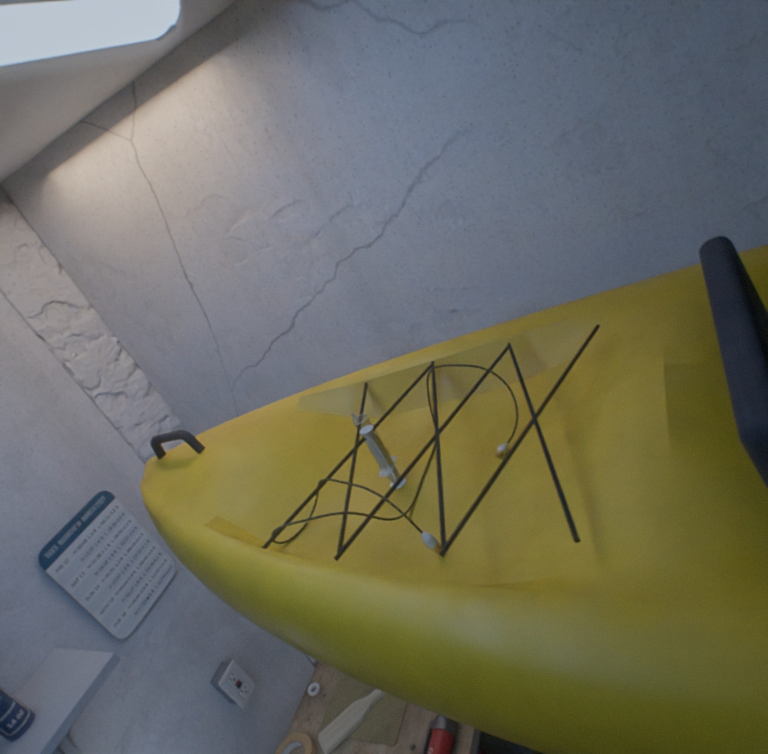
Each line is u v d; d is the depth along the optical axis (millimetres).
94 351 1407
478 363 894
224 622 1580
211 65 962
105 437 1386
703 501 470
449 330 1115
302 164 1013
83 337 1392
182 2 765
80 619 1256
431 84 866
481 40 810
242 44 924
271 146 1012
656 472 518
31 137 1035
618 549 481
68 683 1069
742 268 596
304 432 932
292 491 835
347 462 891
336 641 557
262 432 923
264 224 1113
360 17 844
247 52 929
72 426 1322
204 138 1047
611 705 389
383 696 1639
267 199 1078
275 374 1350
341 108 932
